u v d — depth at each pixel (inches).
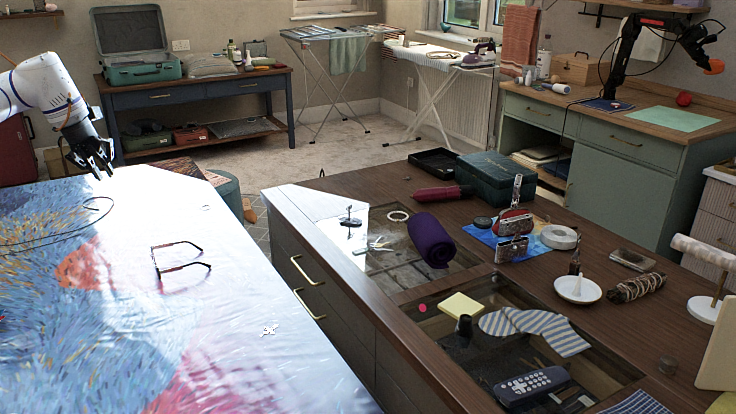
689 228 103.94
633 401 37.60
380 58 217.65
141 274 58.12
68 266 59.50
